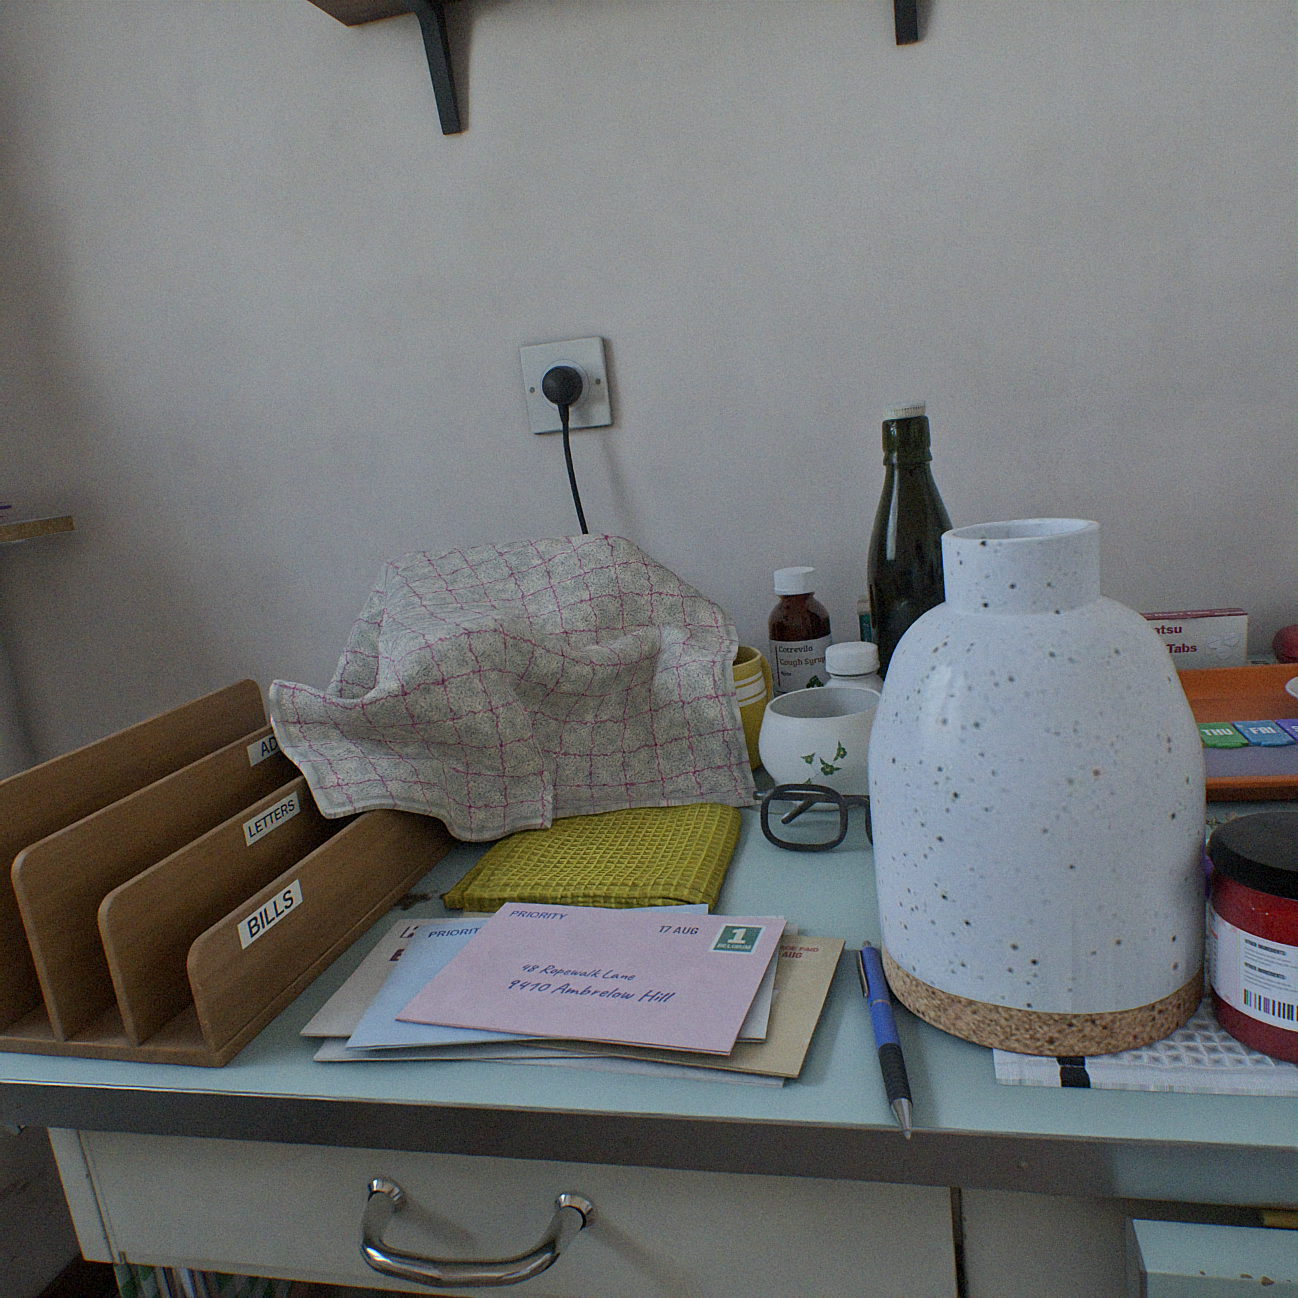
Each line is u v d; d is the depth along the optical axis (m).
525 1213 0.480
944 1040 0.439
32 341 1.142
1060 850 0.392
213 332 1.091
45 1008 0.538
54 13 1.045
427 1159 0.486
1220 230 0.862
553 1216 0.477
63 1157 0.547
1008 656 0.400
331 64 0.995
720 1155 0.411
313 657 1.159
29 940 0.493
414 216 1.013
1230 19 0.826
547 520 1.057
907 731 0.426
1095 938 0.399
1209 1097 0.387
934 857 0.419
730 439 0.996
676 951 0.512
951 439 0.950
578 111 0.954
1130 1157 0.372
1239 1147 0.362
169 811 0.577
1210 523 0.918
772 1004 0.470
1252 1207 0.403
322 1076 0.466
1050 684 0.392
